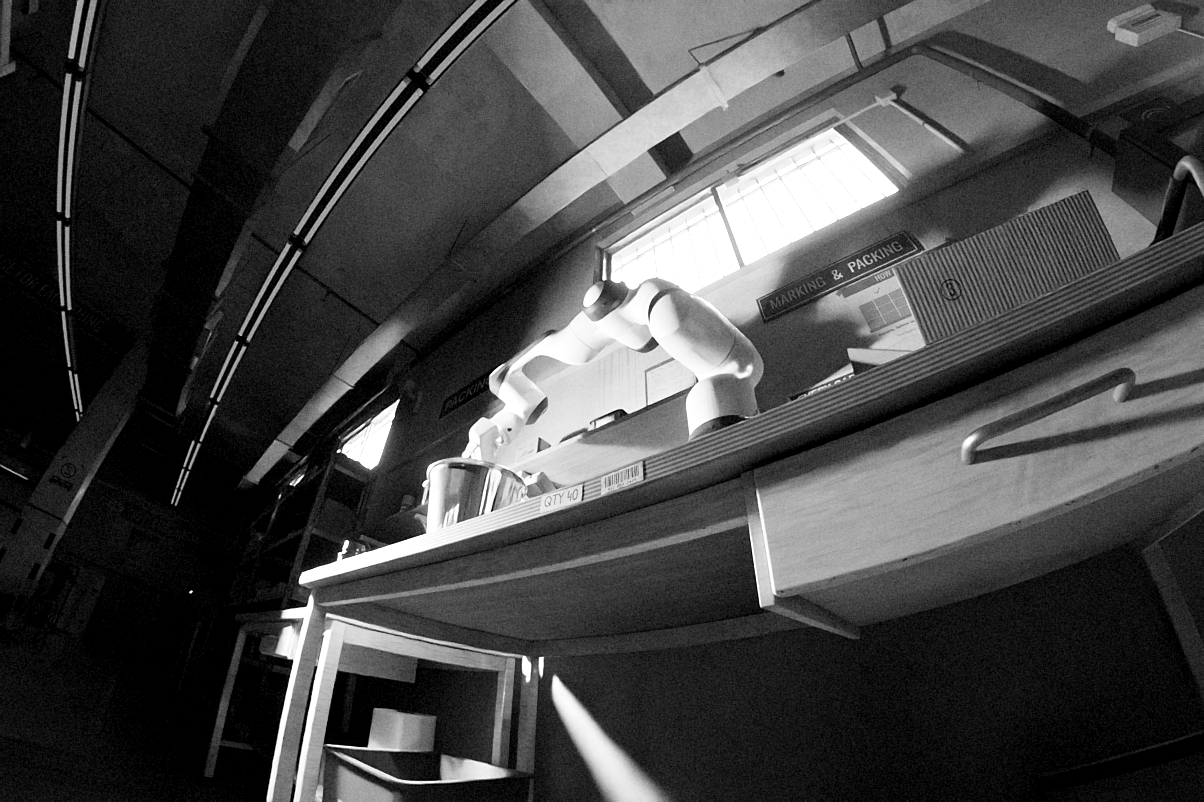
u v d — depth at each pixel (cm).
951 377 27.9
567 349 111.1
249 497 694.4
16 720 76.1
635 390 173.9
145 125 193.1
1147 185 70.0
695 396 65.8
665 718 100.4
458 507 79.7
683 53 205.1
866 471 30.0
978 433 23.0
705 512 39.0
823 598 37.2
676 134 244.4
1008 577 41.9
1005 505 22.6
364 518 211.9
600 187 273.8
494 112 230.3
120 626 429.9
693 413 65.0
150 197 235.9
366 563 67.1
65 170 144.8
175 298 238.8
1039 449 22.5
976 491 24.2
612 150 209.9
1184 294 18.5
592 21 191.4
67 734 89.1
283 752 62.4
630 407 170.6
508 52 177.4
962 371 27.3
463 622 105.9
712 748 89.4
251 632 154.6
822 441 34.4
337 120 222.0
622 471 42.3
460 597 80.2
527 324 265.8
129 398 317.9
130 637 436.3
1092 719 47.7
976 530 23.1
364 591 71.2
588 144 210.1
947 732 63.3
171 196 239.6
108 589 434.6
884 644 80.4
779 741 82.0
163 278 298.6
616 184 238.3
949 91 145.9
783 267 157.7
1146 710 42.1
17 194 197.6
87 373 396.5
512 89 219.9
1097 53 102.0
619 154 211.8
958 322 46.3
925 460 27.5
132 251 270.2
